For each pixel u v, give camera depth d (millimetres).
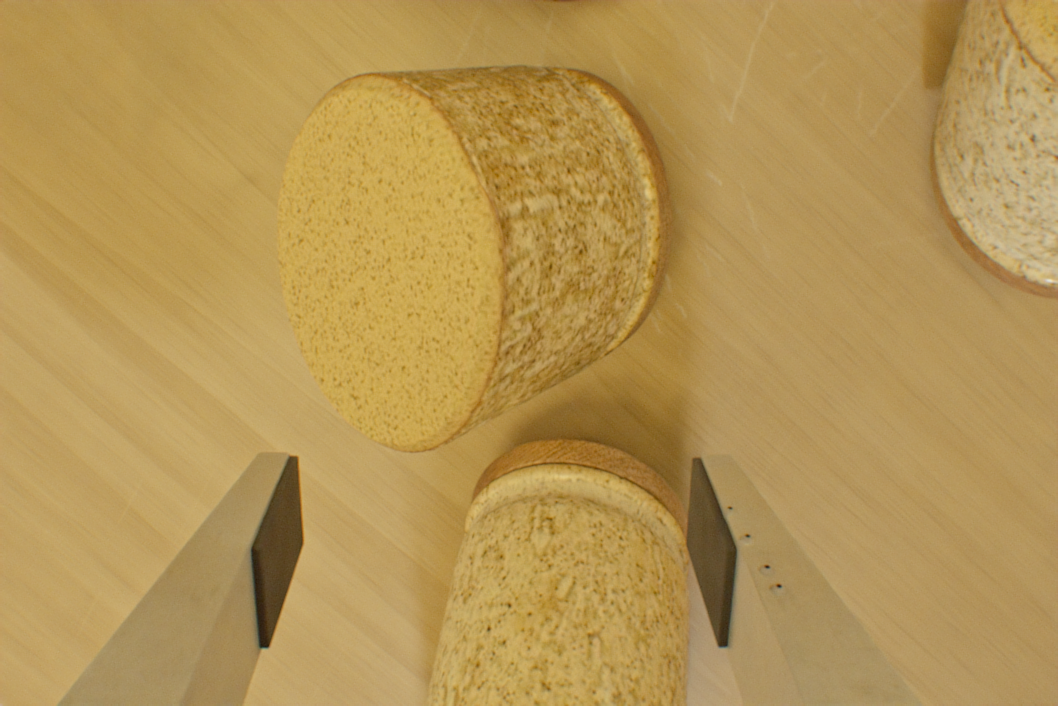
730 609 166
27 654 554
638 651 385
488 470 463
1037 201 365
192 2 475
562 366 376
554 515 415
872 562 521
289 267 375
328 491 525
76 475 530
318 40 476
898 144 475
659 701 382
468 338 319
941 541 517
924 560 520
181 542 535
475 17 471
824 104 473
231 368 513
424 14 472
